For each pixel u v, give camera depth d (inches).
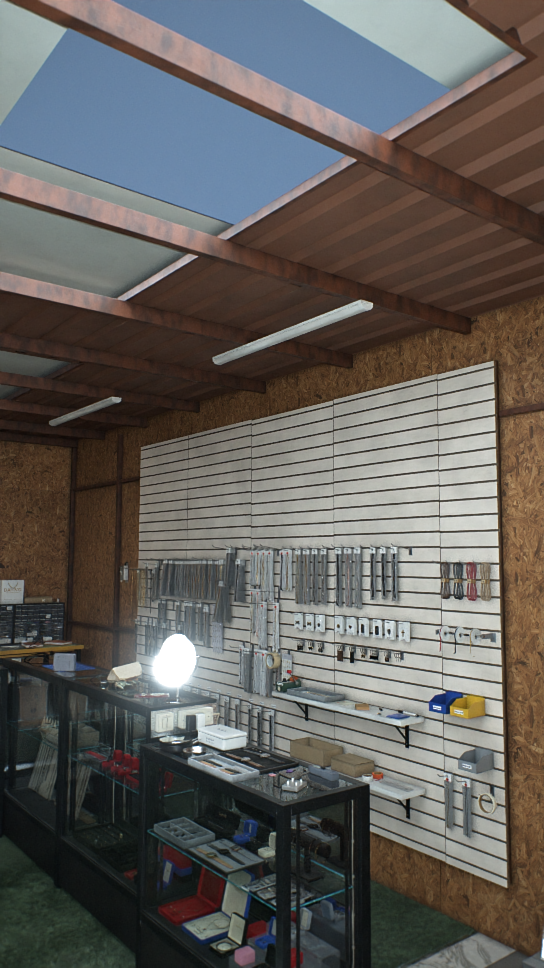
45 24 70.31
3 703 184.96
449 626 145.84
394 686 155.63
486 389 141.77
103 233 115.46
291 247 114.71
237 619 202.23
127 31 64.76
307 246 117.02
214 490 215.36
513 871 132.60
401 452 158.15
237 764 111.95
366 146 82.57
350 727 165.20
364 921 102.23
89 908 142.42
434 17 69.21
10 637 275.63
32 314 148.60
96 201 99.15
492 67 74.39
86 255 123.86
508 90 76.17
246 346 155.43
